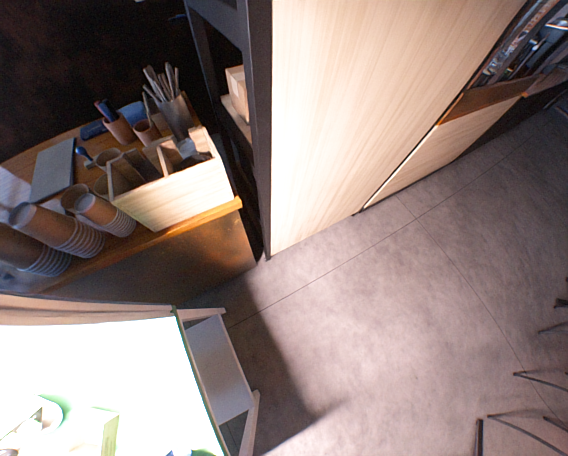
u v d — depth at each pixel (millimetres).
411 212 1588
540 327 1134
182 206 420
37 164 537
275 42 232
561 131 2503
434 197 1668
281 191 595
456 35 346
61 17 777
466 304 1247
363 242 1457
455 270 1362
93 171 534
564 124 2583
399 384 1041
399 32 292
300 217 903
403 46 323
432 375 1055
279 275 1336
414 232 1503
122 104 1333
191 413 434
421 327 1186
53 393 423
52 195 493
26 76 883
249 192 889
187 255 651
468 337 1146
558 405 892
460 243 1464
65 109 1152
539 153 2106
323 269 1359
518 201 1689
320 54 274
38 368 447
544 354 1041
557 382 949
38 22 737
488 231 1520
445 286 1308
